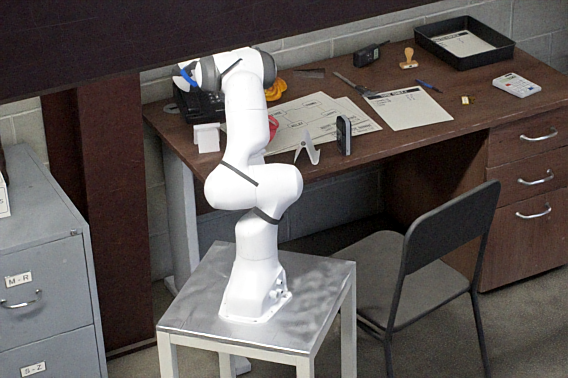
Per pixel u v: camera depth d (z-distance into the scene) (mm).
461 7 4979
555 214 4684
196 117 4360
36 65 674
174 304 3507
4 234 3846
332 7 743
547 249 4747
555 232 4726
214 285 3579
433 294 3946
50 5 663
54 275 3900
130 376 4384
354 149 4167
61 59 679
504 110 4370
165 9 694
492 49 4658
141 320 4468
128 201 4164
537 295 4714
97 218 4142
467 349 4451
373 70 4680
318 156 4110
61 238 3855
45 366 4030
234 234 4949
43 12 663
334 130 4270
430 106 4412
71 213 3938
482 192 3712
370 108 4417
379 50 4743
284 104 4460
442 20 4903
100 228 4169
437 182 4763
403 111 4387
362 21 4789
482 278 4654
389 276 4019
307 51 4734
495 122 4322
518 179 4516
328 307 3470
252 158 4002
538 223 4664
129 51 695
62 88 690
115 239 4223
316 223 5113
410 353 4442
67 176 4484
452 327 4563
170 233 4638
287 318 3433
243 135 3330
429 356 4424
